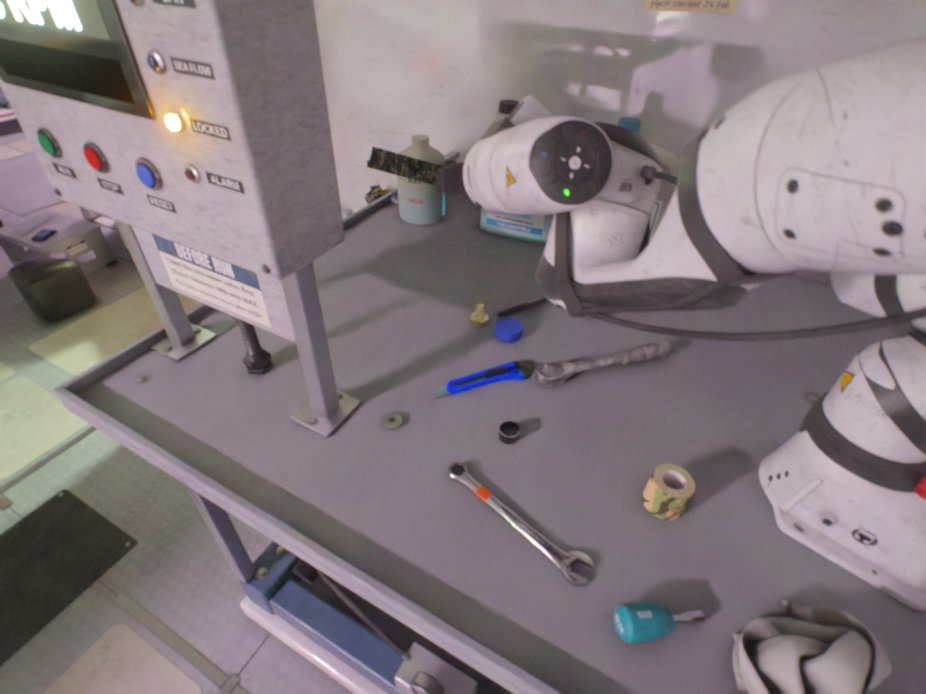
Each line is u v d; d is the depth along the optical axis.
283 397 0.760
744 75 0.953
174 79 0.417
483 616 0.522
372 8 1.239
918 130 0.186
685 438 0.719
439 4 1.155
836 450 0.554
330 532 0.591
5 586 1.352
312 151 0.489
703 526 0.611
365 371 0.811
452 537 0.590
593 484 0.654
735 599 0.543
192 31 0.378
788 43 0.897
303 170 0.486
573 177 0.412
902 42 0.214
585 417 0.746
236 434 0.702
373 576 0.552
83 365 2.040
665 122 1.064
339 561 0.544
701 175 0.297
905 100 0.192
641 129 1.094
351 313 0.934
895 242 0.209
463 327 0.910
